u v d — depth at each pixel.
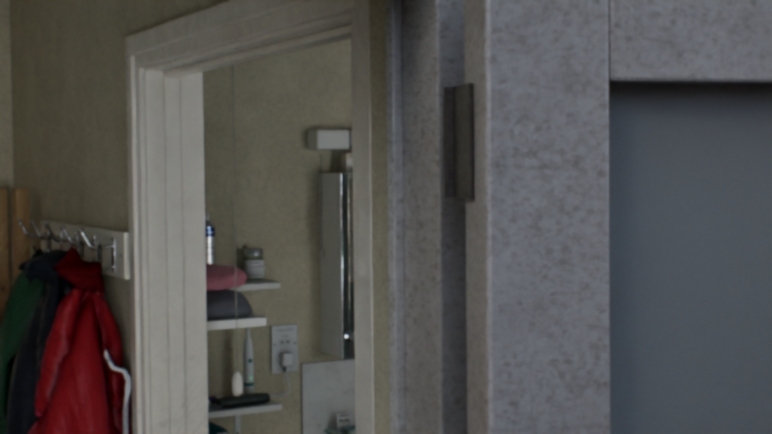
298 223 3.562
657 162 1.050
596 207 1.014
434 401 1.104
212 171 3.423
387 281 1.271
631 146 1.043
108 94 2.327
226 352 3.460
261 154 3.497
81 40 2.496
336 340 3.515
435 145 1.090
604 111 1.013
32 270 2.281
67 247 2.586
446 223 1.092
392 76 1.134
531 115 0.996
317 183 3.589
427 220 1.106
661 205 1.052
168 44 1.961
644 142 1.046
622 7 1.014
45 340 2.262
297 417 3.578
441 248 1.090
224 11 1.717
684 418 1.065
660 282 1.054
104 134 2.360
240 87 3.458
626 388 1.049
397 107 1.136
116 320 2.320
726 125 1.066
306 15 1.489
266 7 1.581
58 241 2.486
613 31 1.013
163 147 2.131
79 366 2.146
